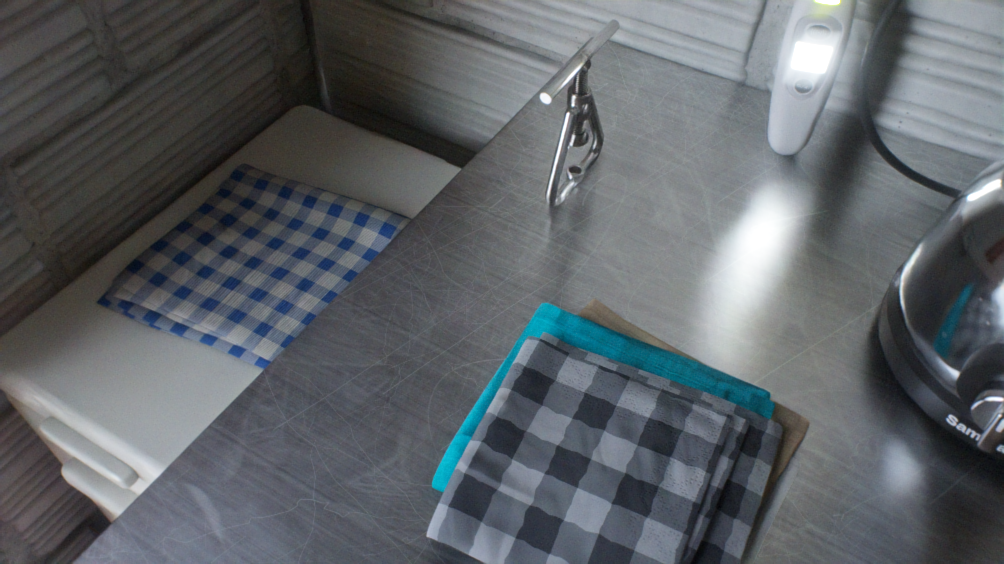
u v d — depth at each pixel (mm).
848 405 542
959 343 488
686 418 517
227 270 825
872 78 693
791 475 509
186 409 732
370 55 990
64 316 799
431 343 578
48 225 821
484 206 662
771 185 672
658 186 673
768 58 735
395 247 635
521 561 466
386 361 569
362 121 1075
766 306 594
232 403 550
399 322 590
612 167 688
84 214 851
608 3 776
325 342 580
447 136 1008
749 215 651
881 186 669
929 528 489
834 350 569
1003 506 498
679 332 581
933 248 511
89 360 766
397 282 613
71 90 789
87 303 809
